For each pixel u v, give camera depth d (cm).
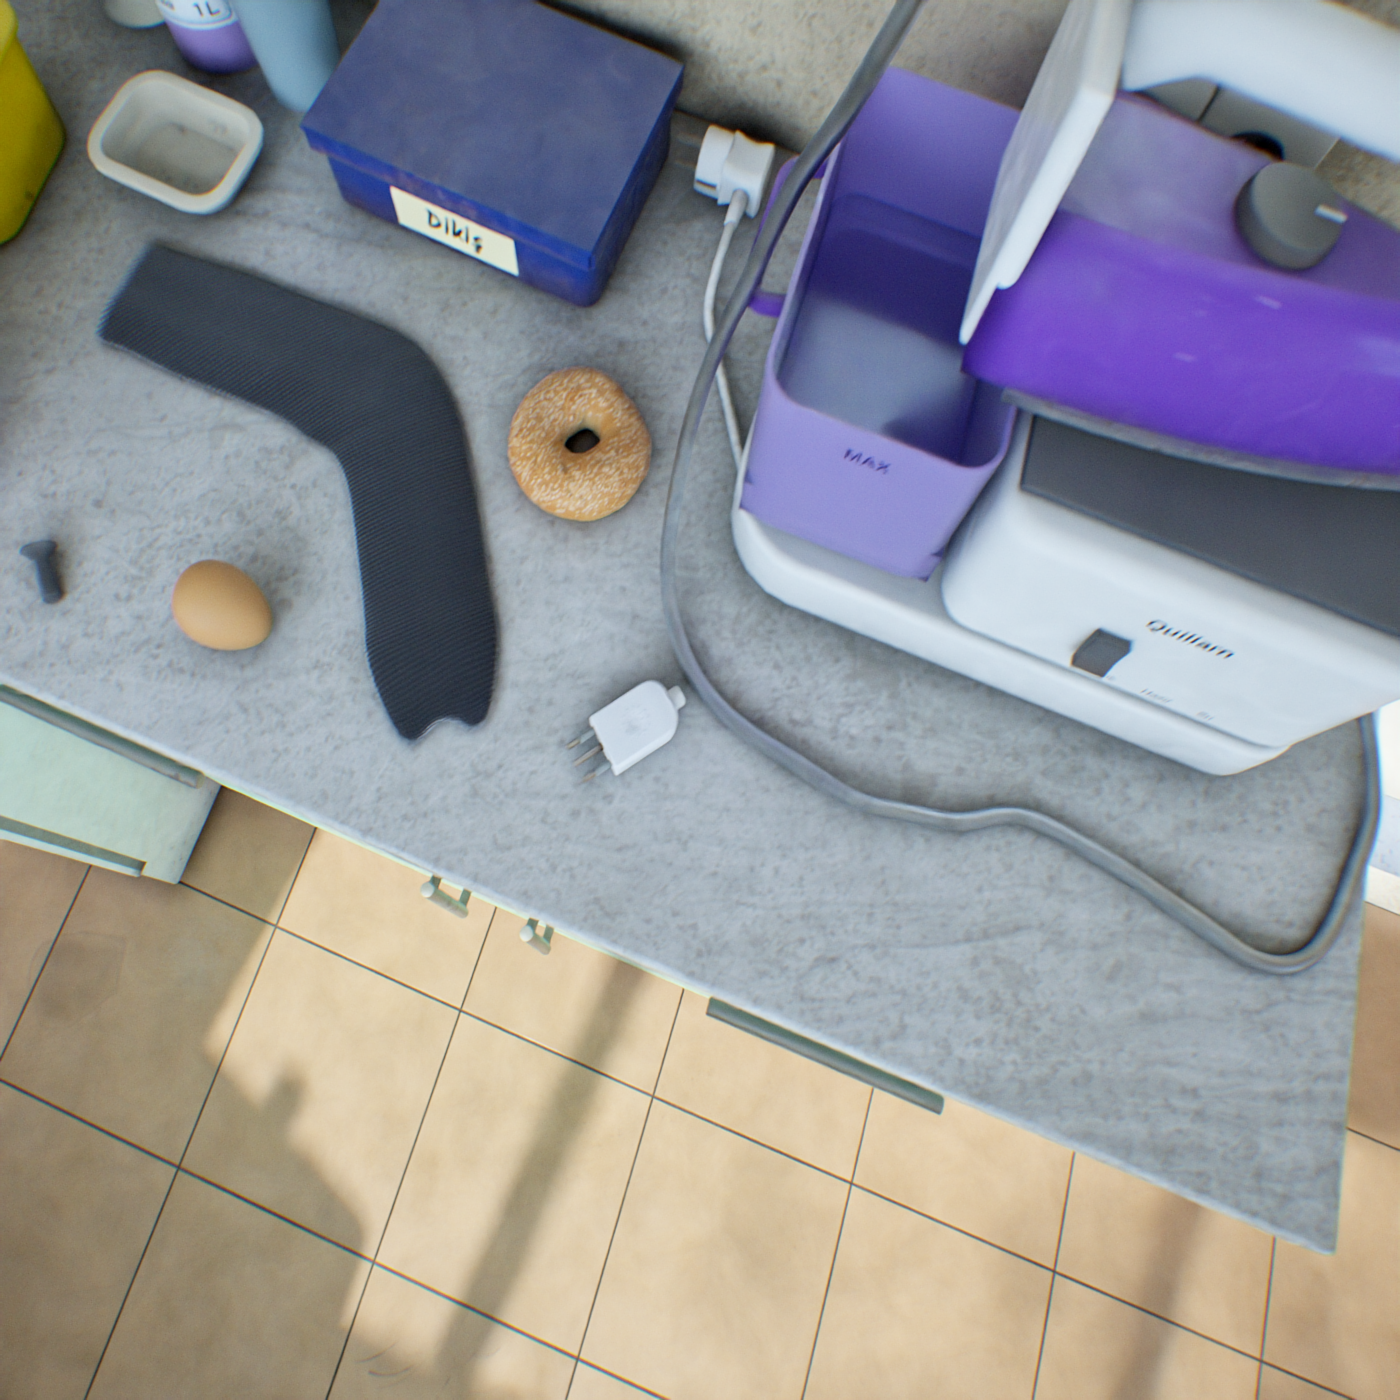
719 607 54.3
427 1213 121.6
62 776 100.0
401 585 53.0
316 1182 122.2
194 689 51.8
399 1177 122.7
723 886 49.8
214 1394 115.0
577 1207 122.4
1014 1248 122.7
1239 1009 48.8
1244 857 51.1
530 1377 116.7
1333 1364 119.9
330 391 56.4
